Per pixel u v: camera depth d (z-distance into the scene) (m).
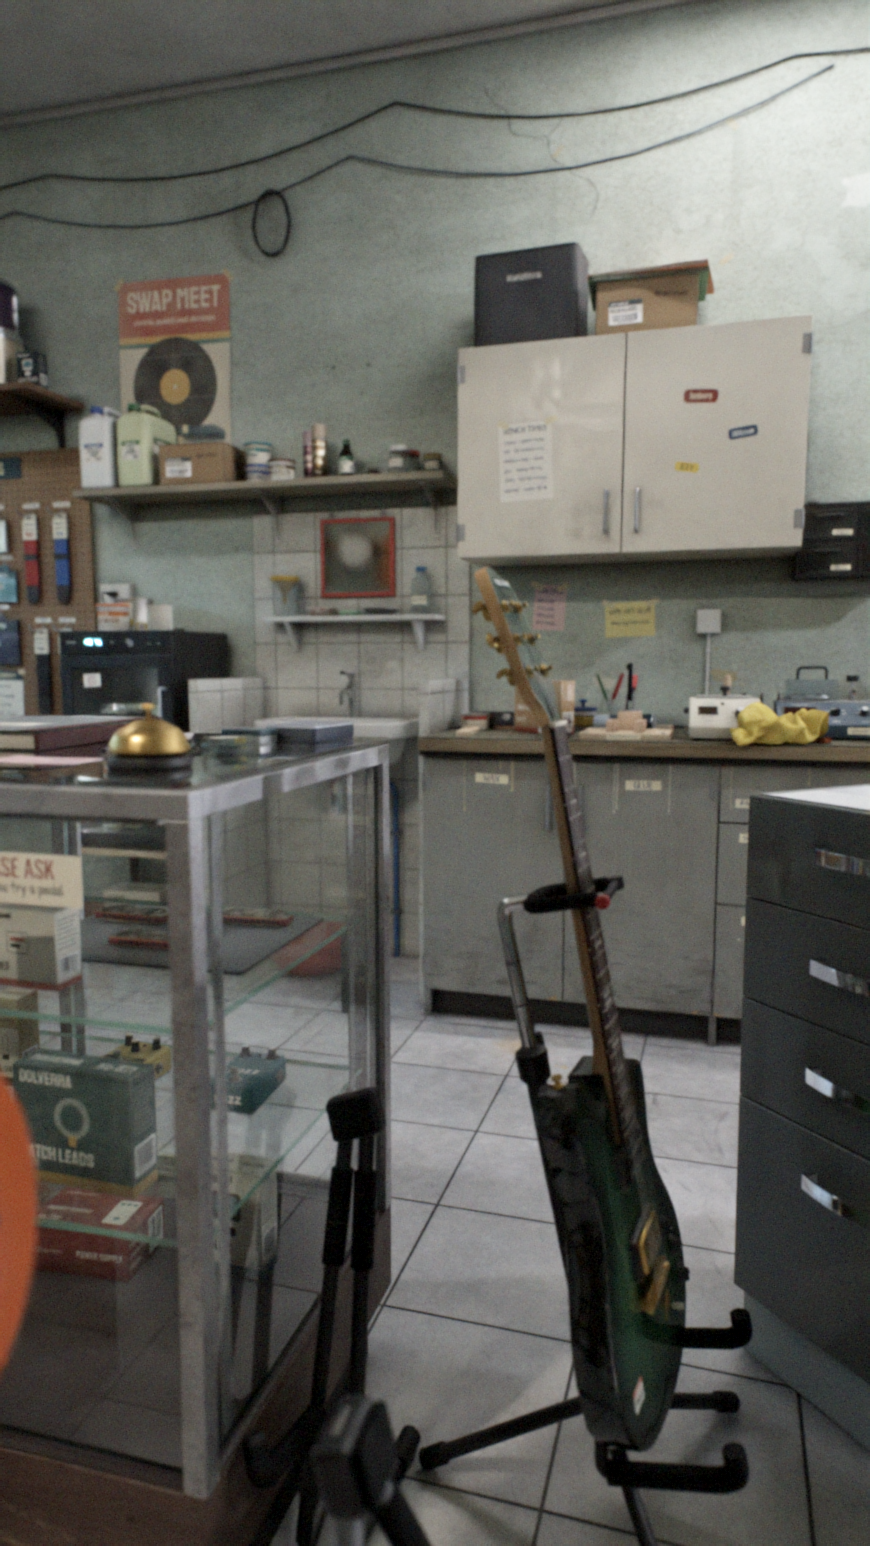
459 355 2.869
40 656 3.705
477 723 2.970
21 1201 0.538
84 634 3.213
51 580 3.674
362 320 3.254
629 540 2.794
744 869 2.559
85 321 3.536
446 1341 1.514
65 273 3.536
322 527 3.354
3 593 3.721
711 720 2.577
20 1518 1.047
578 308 2.832
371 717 3.324
